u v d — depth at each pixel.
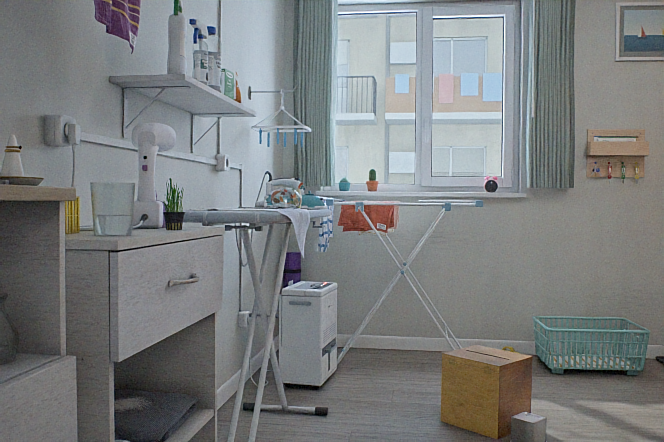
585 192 3.896
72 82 1.656
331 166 4.057
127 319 1.162
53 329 1.031
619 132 3.844
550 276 3.942
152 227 1.581
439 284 4.043
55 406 0.981
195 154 2.571
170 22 1.882
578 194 3.902
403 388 3.217
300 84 4.067
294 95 4.104
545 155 3.860
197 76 2.055
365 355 3.911
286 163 4.164
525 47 3.922
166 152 2.250
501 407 2.527
